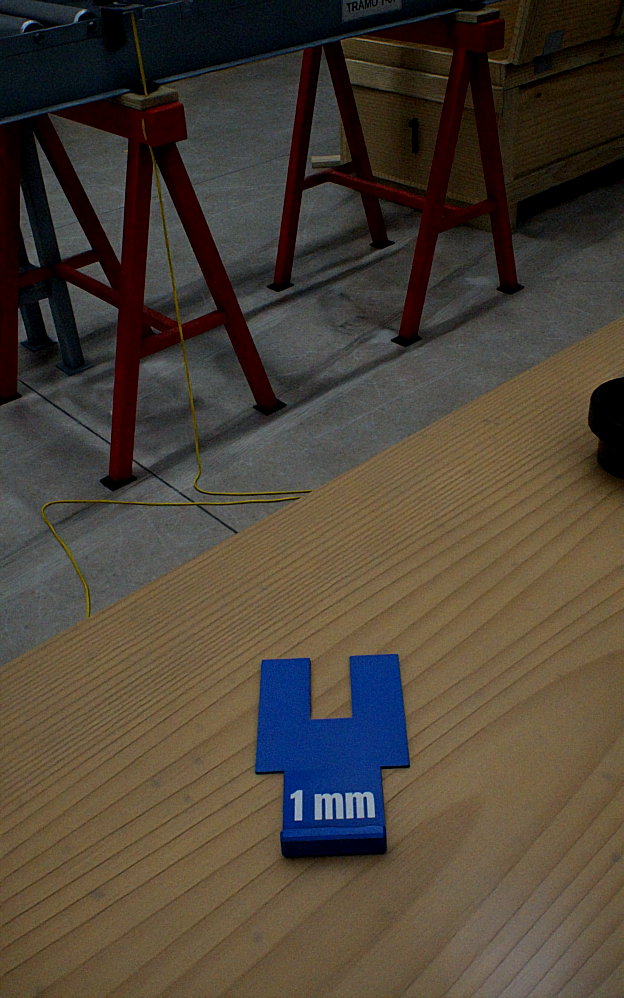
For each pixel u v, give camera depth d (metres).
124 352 1.861
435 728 0.311
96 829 0.288
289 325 2.550
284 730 0.312
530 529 0.391
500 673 0.329
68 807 0.295
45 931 0.262
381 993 0.244
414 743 0.307
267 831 0.284
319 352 2.418
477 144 2.835
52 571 1.775
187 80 4.840
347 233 3.056
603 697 0.318
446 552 0.382
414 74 2.877
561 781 0.293
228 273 2.850
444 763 0.300
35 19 1.680
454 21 2.125
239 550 0.390
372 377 2.300
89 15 1.603
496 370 2.294
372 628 0.350
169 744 0.312
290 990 0.246
